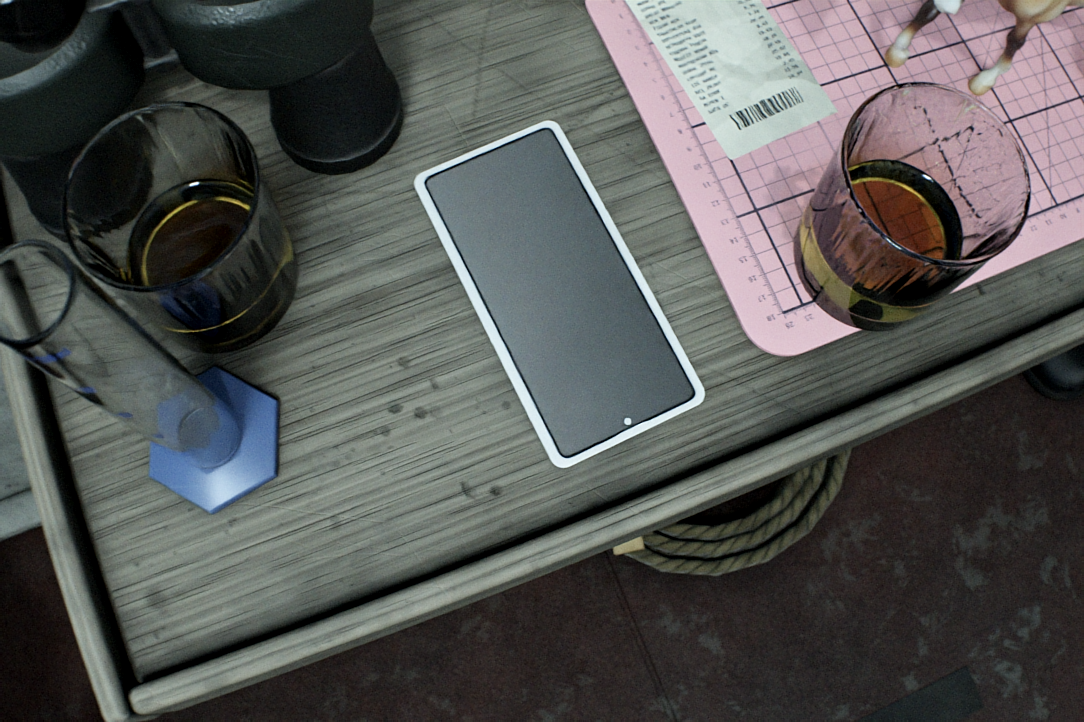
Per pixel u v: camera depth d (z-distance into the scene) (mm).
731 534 1257
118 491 457
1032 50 527
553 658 1274
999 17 531
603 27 520
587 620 1287
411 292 484
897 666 1278
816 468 1276
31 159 413
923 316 488
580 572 1302
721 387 476
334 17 390
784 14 526
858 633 1288
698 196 497
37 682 1243
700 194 498
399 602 431
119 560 449
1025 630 1291
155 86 510
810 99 512
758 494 1332
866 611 1296
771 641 1284
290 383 472
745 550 1270
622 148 506
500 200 495
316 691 1255
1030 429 1362
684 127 507
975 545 1320
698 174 500
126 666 437
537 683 1265
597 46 520
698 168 501
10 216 491
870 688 1270
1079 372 1329
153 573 448
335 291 484
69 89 374
